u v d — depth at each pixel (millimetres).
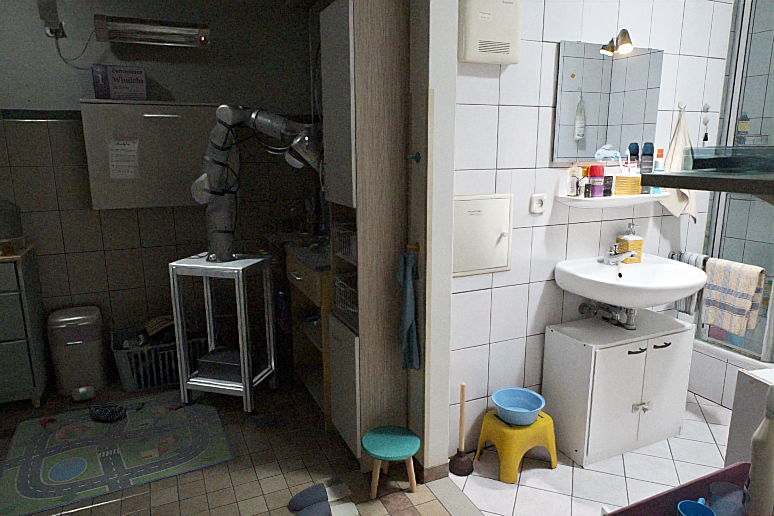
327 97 2106
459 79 1971
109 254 3123
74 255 3048
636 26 2278
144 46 2995
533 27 2063
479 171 2085
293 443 2429
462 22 1899
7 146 2820
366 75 1880
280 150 3424
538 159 2195
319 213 3526
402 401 2213
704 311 2470
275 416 2672
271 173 3428
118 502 2029
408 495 2059
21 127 2829
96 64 2782
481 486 2110
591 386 2154
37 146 2874
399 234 2057
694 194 2484
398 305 2116
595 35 2196
